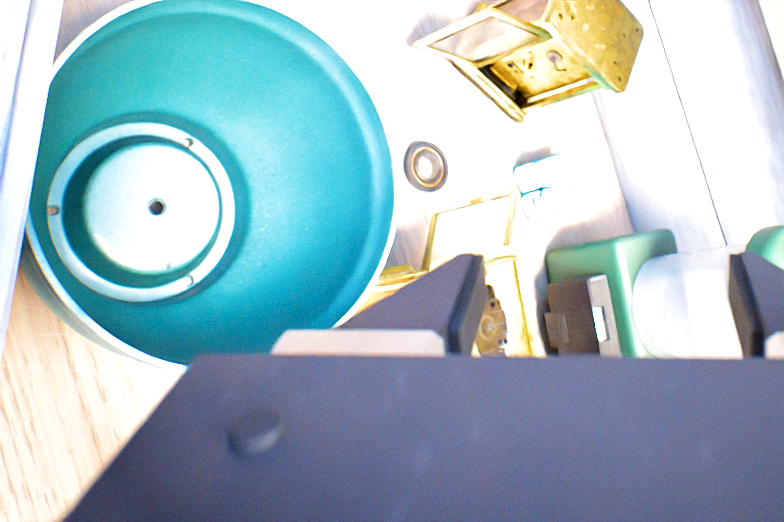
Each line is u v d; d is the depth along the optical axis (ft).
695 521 0.259
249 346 1.162
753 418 0.304
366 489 0.279
